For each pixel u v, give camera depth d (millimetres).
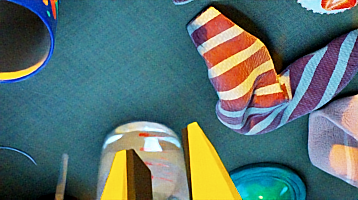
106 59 678
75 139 736
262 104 682
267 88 681
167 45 673
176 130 738
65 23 650
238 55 650
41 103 704
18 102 702
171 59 683
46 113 713
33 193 780
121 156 176
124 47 671
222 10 653
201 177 155
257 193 774
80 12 644
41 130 726
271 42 679
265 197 772
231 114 661
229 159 768
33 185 772
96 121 723
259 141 755
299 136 754
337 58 674
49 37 579
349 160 736
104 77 690
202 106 721
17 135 728
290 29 671
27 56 588
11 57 592
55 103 706
